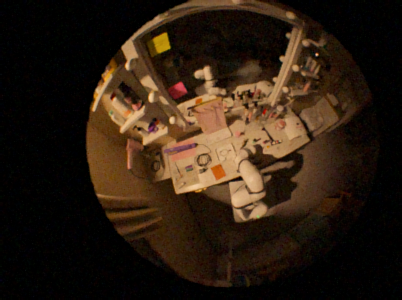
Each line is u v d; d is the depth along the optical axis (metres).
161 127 0.416
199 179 0.629
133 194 0.348
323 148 1.459
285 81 0.472
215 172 0.642
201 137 0.743
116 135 0.292
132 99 0.186
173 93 0.348
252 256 0.579
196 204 1.183
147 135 0.414
